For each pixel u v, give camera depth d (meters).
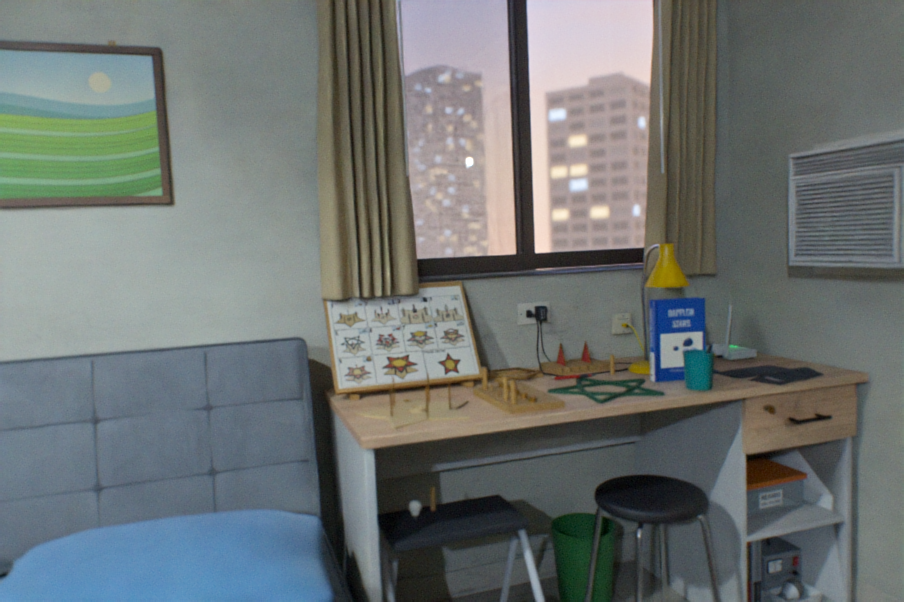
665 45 2.314
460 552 2.319
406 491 2.246
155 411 1.779
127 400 1.762
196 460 1.790
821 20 2.135
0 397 1.680
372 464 1.605
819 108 2.164
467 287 2.267
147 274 1.963
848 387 2.045
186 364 1.819
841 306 2.136
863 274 2.046
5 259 1.851
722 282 2.582
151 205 1.954
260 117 2.031
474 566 2.336
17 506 1.659
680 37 2.355
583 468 2.447
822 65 2.143
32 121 1.843
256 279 2.057
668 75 2.319
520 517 1.791
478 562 2.342
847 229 1.964
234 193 2.022
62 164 1.872
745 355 2.309
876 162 1.839
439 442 2.196
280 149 2.055
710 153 2.419
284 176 2.063
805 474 2.183
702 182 2.455
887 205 1.816
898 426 1.980
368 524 1.611
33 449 1.686
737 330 2.575
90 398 1.740
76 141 1.879
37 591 1.275
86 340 1.925
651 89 2.363
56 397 1.716
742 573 1.988
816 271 2.206
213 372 1.835
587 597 2.059
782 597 2.149
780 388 1.928
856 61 2.030
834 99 2.110
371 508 1.611
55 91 1.855
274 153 2.050
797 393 1.986
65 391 1.723
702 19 2.355
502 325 2.315
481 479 2.326
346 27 2.018
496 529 1.749
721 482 2.046
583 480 2.450
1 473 1.659
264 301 2.068
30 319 1.878
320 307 2.121
